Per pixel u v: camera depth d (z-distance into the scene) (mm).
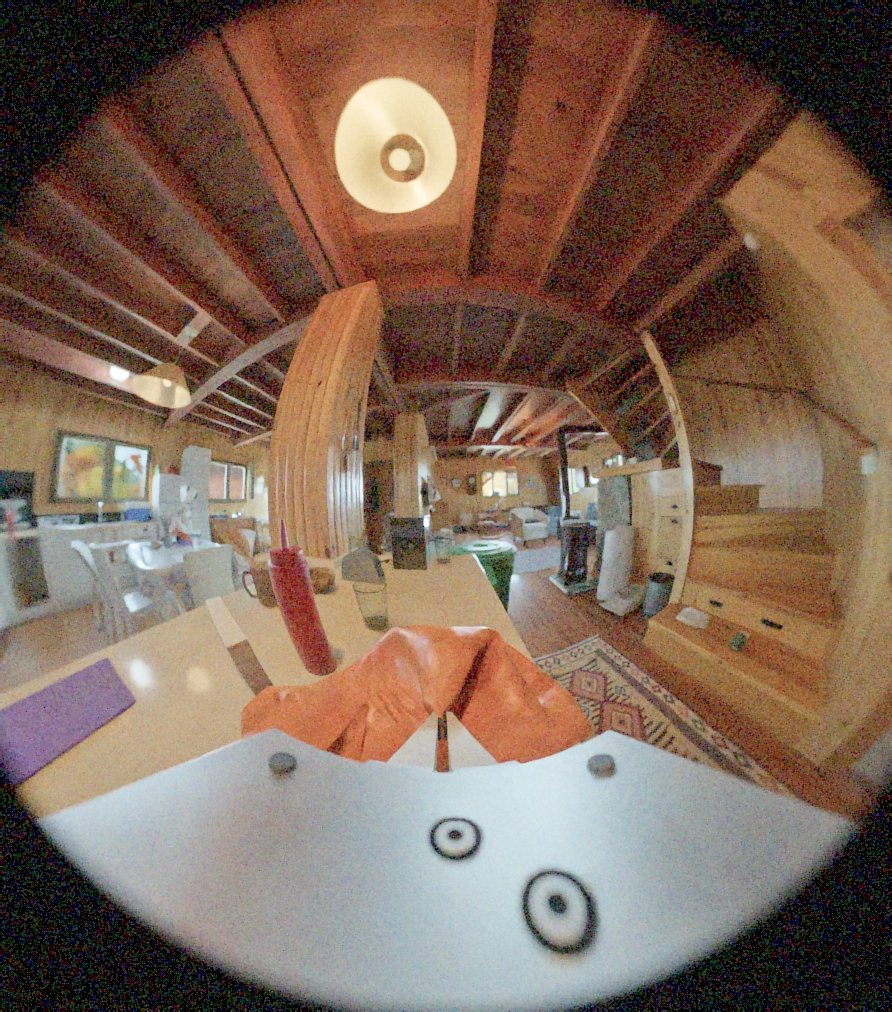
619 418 2380
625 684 490
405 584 557
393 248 552
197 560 470
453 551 1628
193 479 1356
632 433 2144
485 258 684
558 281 769
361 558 546
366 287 684
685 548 778
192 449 1274
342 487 802
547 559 3507
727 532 483
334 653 216
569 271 631
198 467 1457
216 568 631
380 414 3708
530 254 579
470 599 458
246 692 66
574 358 1822
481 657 154
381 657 170
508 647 199
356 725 72
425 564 686
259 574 277
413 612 395
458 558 831
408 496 3165
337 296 679
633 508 1700
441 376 2228
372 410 2860
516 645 261
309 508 662
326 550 656
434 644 135
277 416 656
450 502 7936
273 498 656
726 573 395
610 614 1324
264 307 607
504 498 7977
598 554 2361
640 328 789
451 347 1906
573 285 758
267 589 285
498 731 70
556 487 7957
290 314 785
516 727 69
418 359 2108
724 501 586
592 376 1949
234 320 505
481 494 8004
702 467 798
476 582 565
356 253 510
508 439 5528
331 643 241
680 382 1147
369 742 62
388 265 701
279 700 54
